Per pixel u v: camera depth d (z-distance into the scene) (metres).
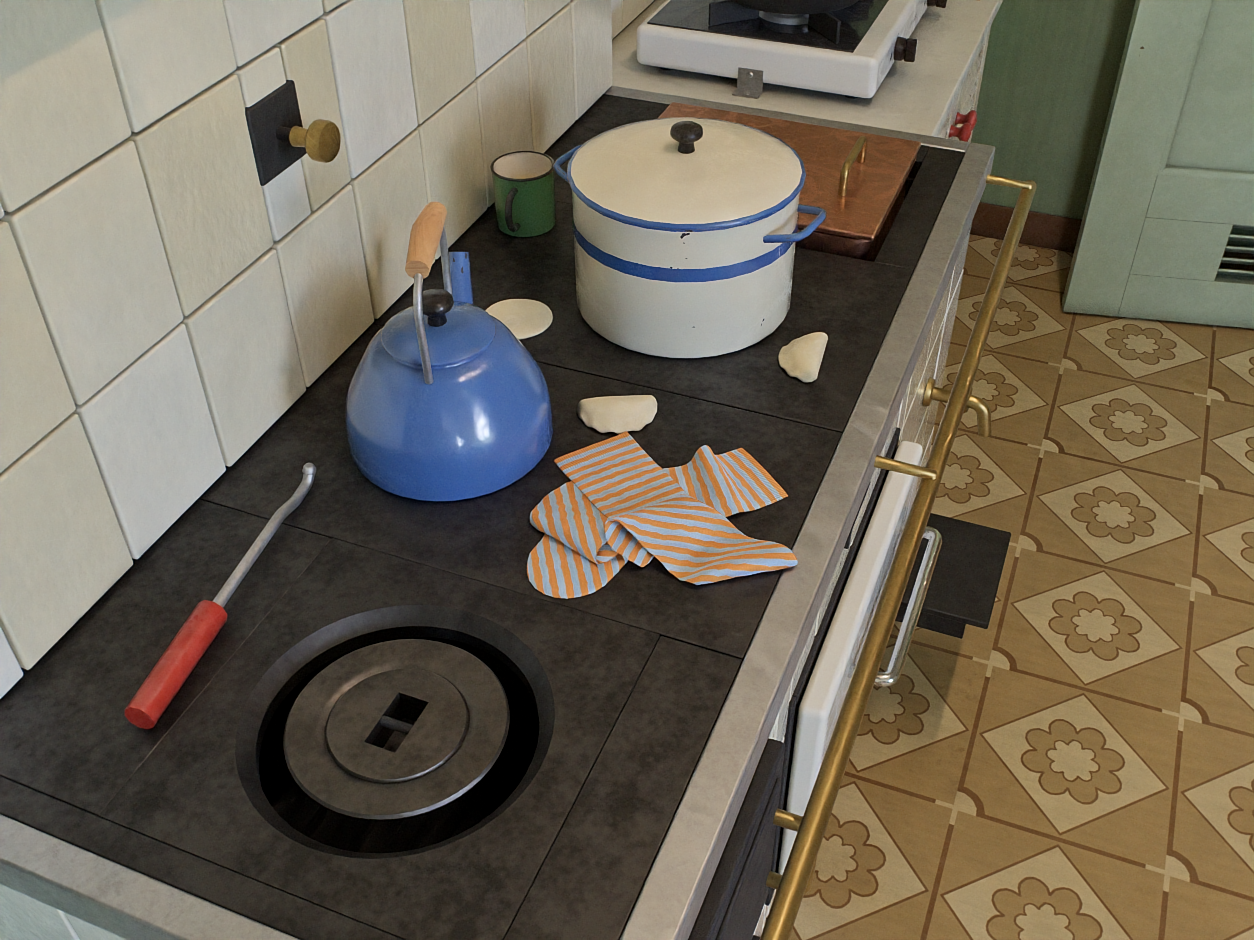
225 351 1.084
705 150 1.232
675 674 0.946
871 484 1.291
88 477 0.961
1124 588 2.171
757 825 0.932
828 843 1.792
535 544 1.057
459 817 1.173
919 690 2.004
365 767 0.887
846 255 1.424
